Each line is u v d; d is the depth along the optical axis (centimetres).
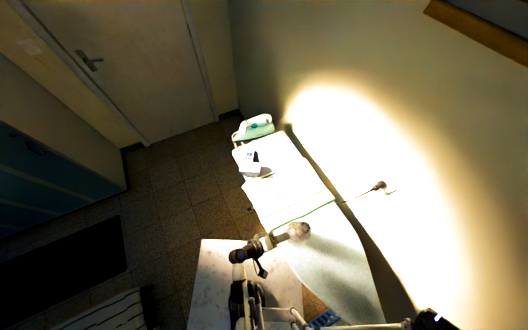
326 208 93.2
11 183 120.6
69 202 159.1
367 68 59.7
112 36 123.6
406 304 88.7
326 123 89.2
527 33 30.9
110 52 130.1
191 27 138.4
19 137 100.5
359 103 67.7
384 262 91.2
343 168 91.1
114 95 154.5
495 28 33.1
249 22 118.8
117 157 189.1
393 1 46.6
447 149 48.7
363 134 71.7
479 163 44.0
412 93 50.9
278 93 121.3
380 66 55.8
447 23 38.1
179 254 161.4
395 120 58.2
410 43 46.9
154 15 124.4
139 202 183.2
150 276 153.3
